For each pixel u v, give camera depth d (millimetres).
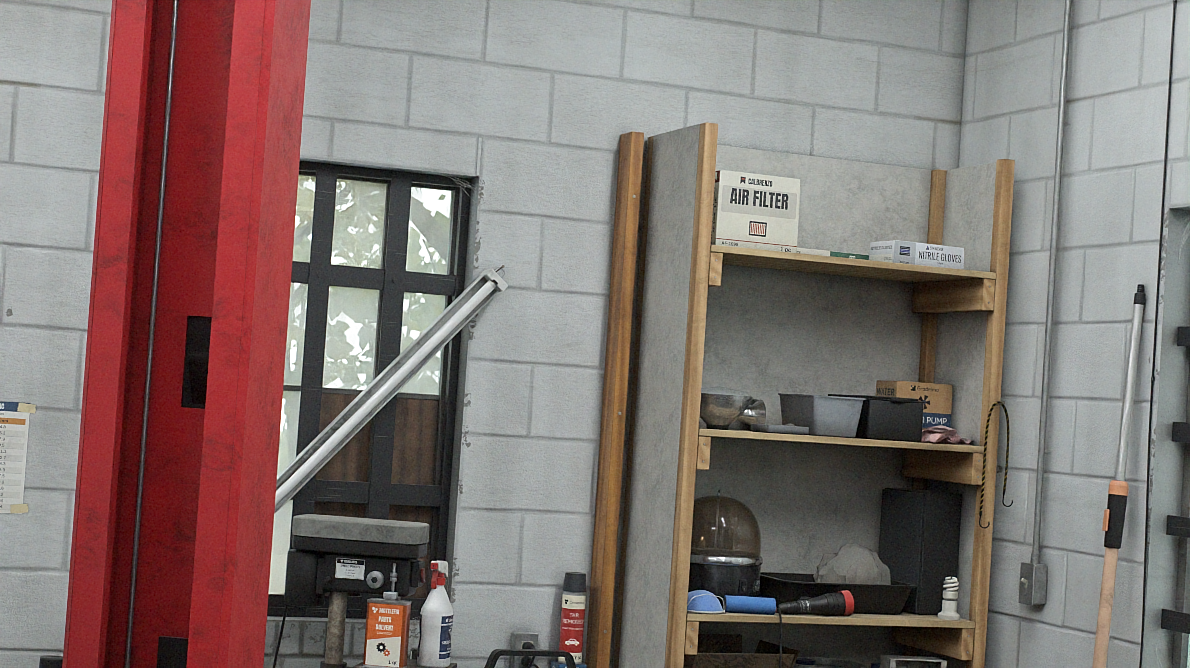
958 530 5770
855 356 5936
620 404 5592
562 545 5625
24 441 5109
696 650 5322
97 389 3330
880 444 5519
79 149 5163
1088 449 5355
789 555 5855
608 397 5626
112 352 3329
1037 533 5499
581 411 5647
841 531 5916
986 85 5962
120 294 3331
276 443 3479
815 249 5661
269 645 5330
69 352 5152
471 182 5614
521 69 5593
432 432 5626
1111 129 5366
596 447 5666
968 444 5774
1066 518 5425
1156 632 5094
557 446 5622
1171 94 5136
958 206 5927
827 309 5904
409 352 5436
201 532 3294
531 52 5600
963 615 5738
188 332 3530
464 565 5523
